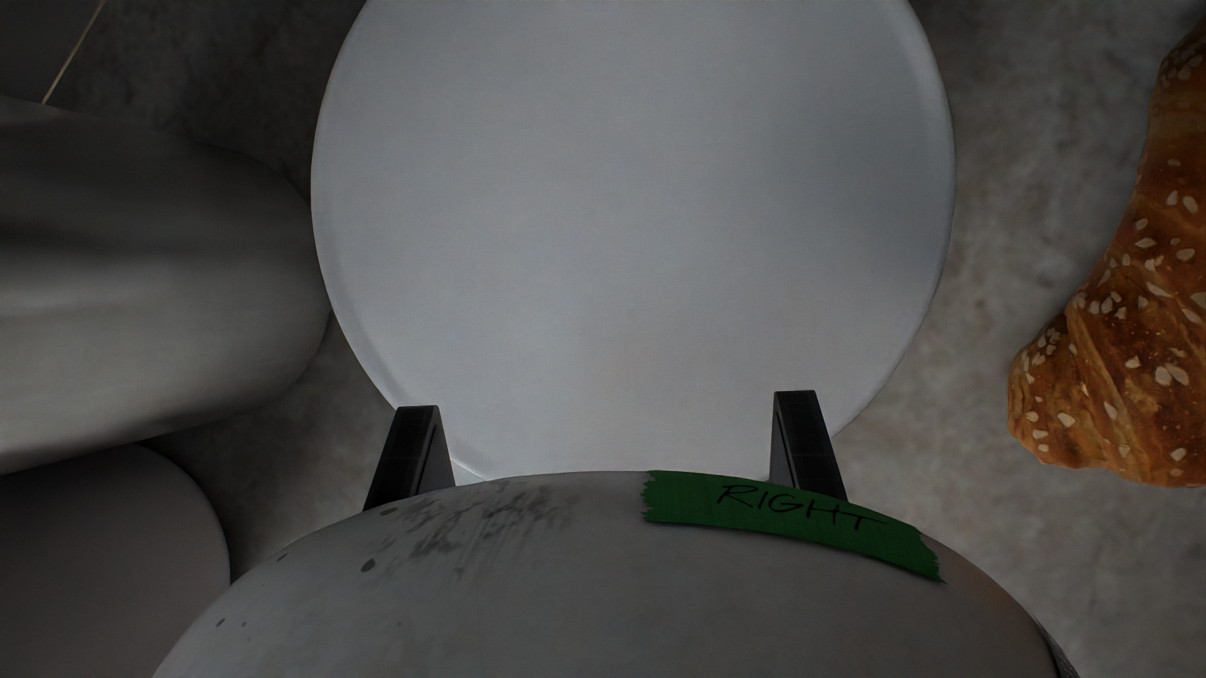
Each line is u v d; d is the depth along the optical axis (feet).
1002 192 0.605
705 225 0.409
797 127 0.397
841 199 0.396
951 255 0.615
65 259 0.424
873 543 0.190
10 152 0.416
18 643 0.524
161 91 0.726
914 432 0.628
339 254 0.446
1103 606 0.612
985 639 0.179
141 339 0.480
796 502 0.198
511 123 0.423
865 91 0.390
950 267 0.615
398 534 0.194
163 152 0.544
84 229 0.439
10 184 0.405
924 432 0.627
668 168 0.410
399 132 0.435
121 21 0.728
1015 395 0.578
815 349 0.403
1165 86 0.512
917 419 0.627
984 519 0.623
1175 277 0.498
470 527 0.189
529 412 0.432
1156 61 0.581
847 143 0.394
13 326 0.396
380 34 0.433
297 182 0.708
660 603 0.165
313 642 0.171
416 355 0.441
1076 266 0.599
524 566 0.175
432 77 0.429
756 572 0.174
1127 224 0.539
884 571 0.184
